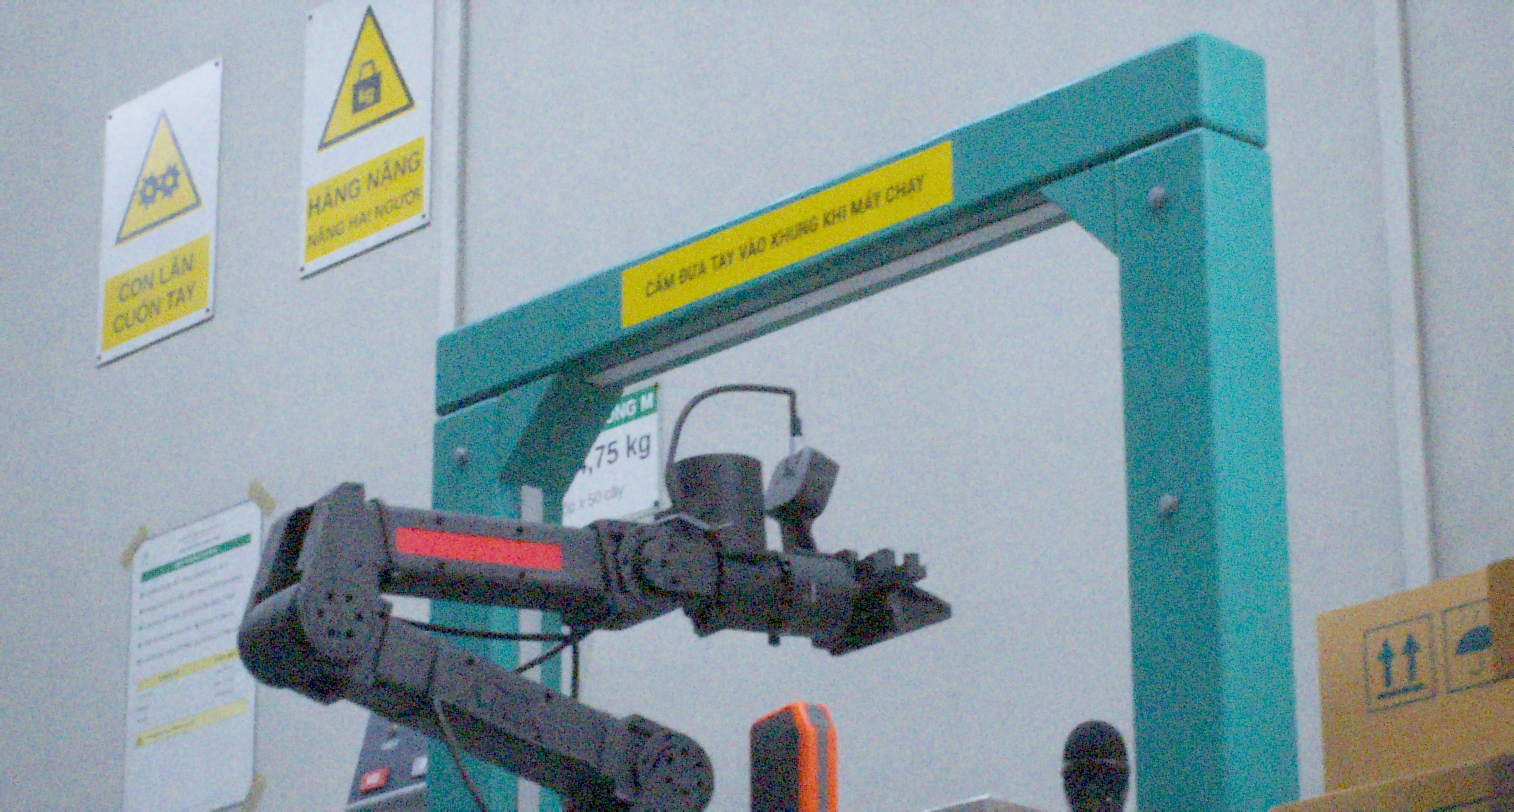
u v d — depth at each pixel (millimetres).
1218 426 2771
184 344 4373
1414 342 3161
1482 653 2436
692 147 3844
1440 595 2467
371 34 4244
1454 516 3113
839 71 3720
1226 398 2783
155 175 4476
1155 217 2848
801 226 3107
